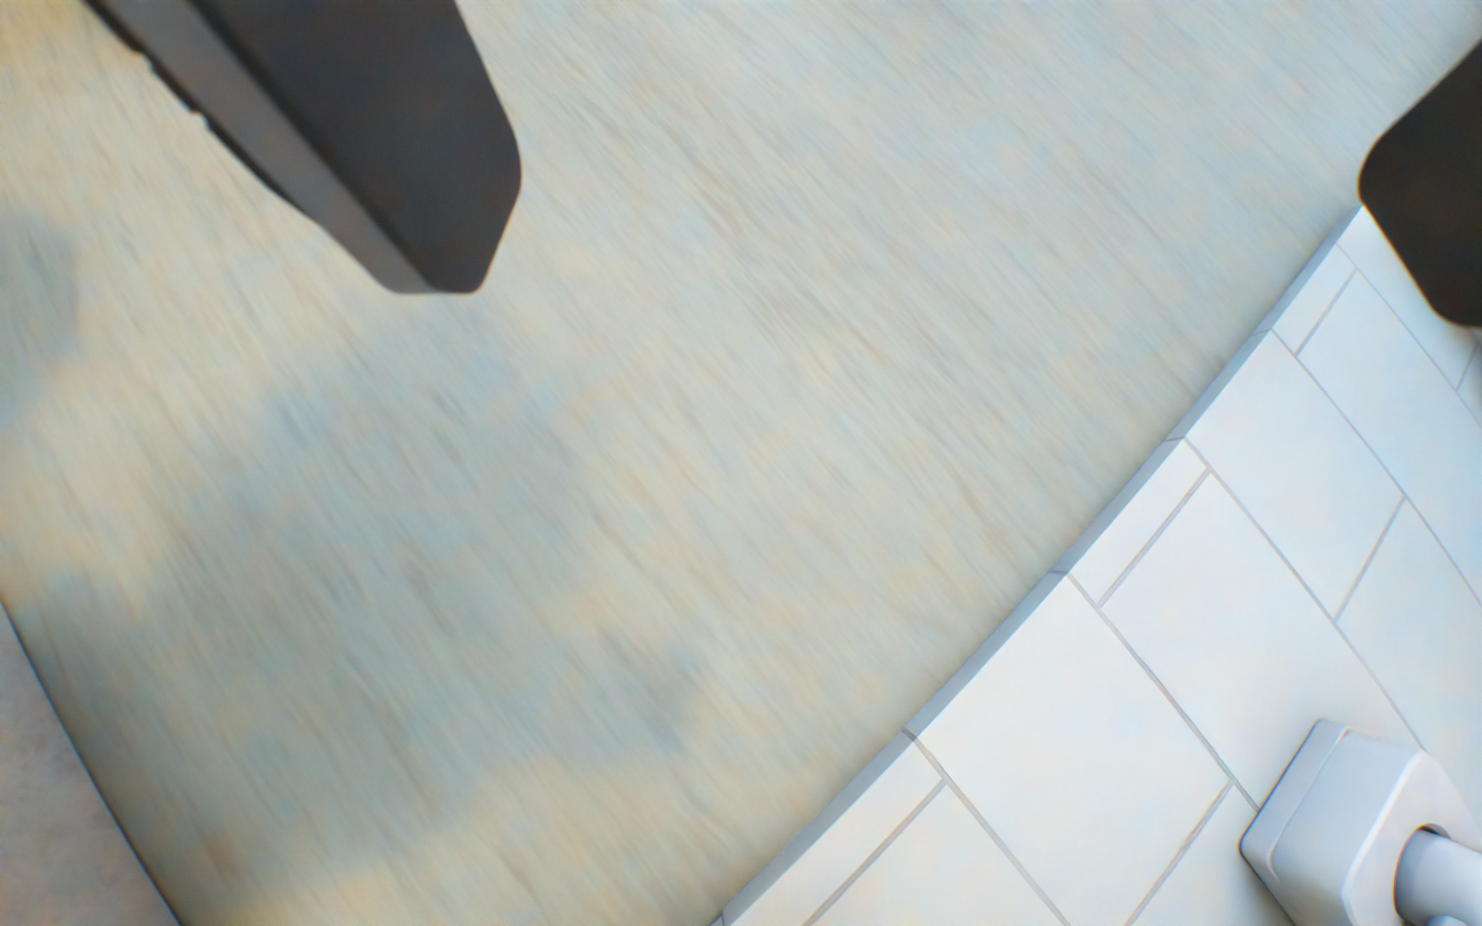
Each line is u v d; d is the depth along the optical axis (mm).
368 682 169
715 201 223
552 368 199
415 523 182
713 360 206
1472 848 147
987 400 215
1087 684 183
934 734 174
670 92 233
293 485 180
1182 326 235
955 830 168
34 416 174
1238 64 284
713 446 199
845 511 198
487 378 196
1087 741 179
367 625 173
